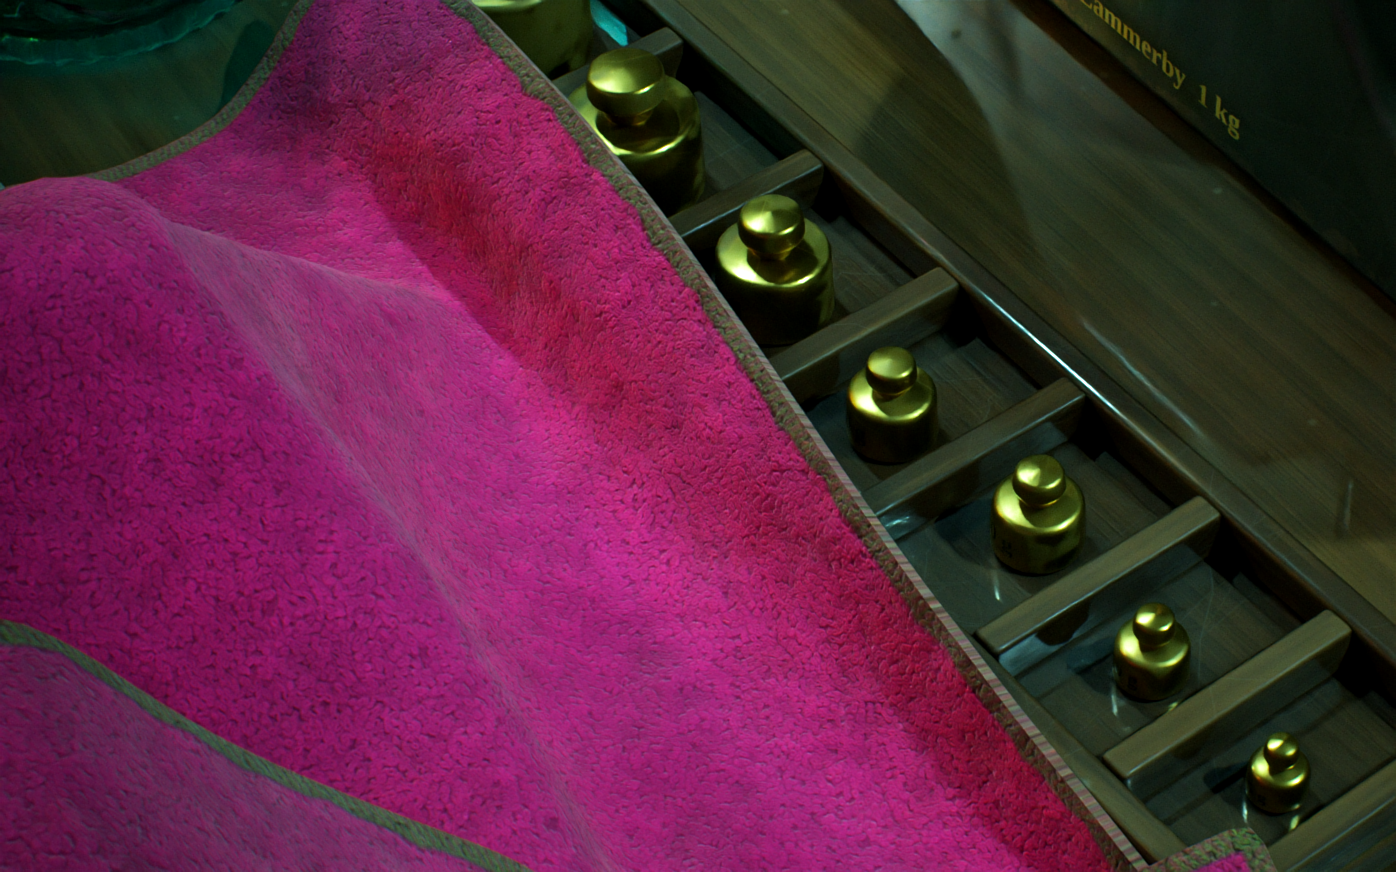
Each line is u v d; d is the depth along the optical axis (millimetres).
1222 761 462
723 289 522
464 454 512
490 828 417
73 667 292
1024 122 583
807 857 459
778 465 488
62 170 574
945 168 573
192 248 448
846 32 602
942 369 522
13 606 414
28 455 418
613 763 471
